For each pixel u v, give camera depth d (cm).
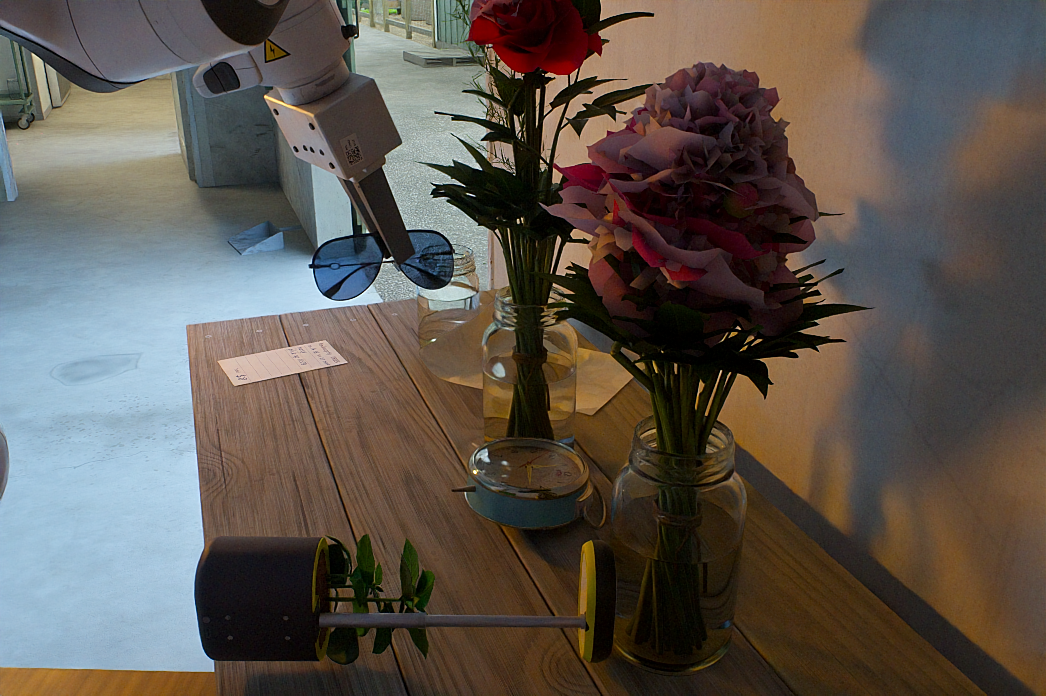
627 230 54.1
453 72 1127.8
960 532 73.5
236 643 63.1
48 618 198.1
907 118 73.1
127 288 394.4
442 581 76.2
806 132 85.1
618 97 79.1
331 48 74.9
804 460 92.1
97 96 930.5
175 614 199.3
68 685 84.0
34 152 665.8
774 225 55.6
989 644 72.2
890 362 78.6
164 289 393.3
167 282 401.7
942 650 77.2
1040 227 62.9
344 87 77.7
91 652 188.4
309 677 66.1
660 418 62.2
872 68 76.0
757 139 52.1
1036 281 63.8
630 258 57.6
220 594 61.8
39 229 478.9
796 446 93.1
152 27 63.3
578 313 58.6
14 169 612.9
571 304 63.2
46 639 192.0
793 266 89.6
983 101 66.0
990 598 71.5
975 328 69.4
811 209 52.1
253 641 63.1
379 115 78.8
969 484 72.0
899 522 80.1
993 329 67.8
